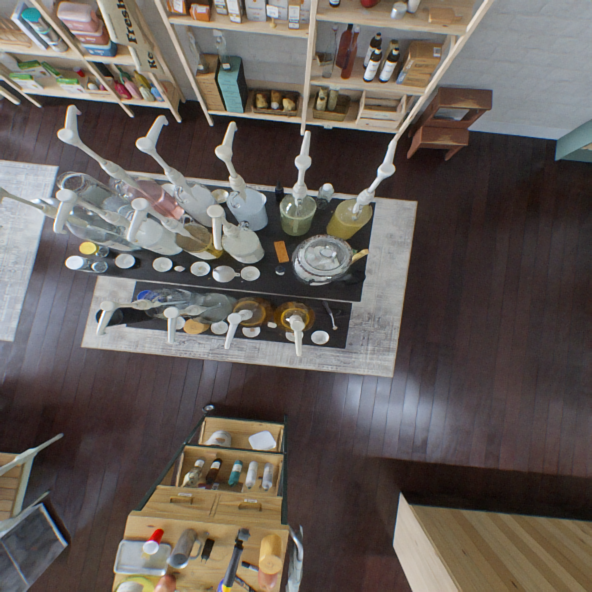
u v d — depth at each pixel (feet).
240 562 2.719
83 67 5.409
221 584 2.624
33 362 5.529
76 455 5.401
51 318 5.605
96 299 5.636
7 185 5.796
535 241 5.916
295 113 5.405
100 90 5.481
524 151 6.077
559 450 5.571
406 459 5.504
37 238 5.720
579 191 6.025
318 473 5.457
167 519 2.740
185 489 3.182
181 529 2.734
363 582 5.306
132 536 2.721
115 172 1.885
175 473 5.406
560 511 5.294
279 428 5.038
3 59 5.435
